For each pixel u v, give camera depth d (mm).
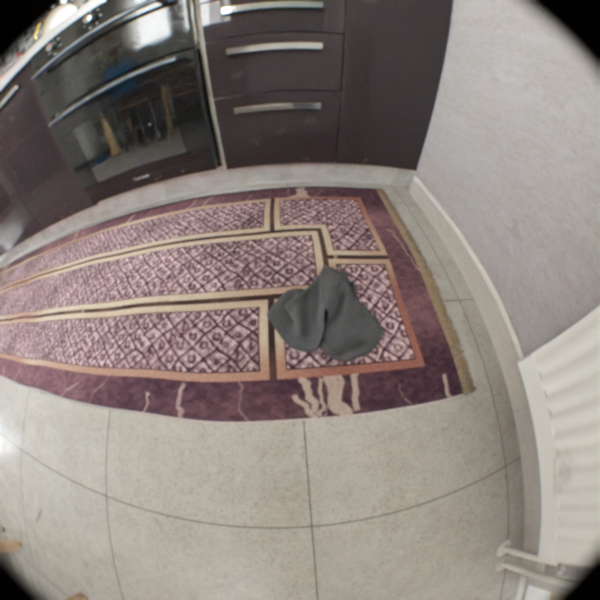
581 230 182
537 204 275
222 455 360
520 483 268
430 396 404
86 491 271
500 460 312
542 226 277
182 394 414
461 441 352
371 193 785
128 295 547
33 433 308
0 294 600
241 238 646
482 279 492
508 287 407
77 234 760
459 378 419
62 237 773
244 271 577
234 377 435
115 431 363
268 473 345
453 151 496
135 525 256
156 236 677
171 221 717
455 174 523
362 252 610
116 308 525
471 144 413
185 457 352
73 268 630
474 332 482
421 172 703
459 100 377
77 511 234
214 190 826
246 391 421
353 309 488
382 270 576
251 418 394
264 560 249
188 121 500
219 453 361
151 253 632
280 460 358
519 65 134
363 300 527
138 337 479
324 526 289
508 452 317
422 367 438
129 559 203
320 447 370
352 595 197
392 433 377
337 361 452
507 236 387
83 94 284
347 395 415
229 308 519
